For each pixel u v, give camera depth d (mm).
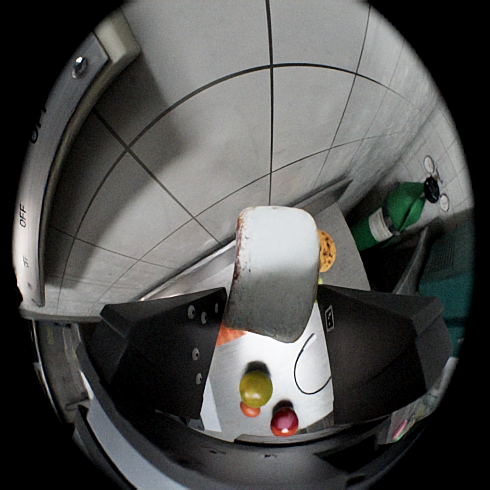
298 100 75
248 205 184
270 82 59
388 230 417
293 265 89
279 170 148
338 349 54
